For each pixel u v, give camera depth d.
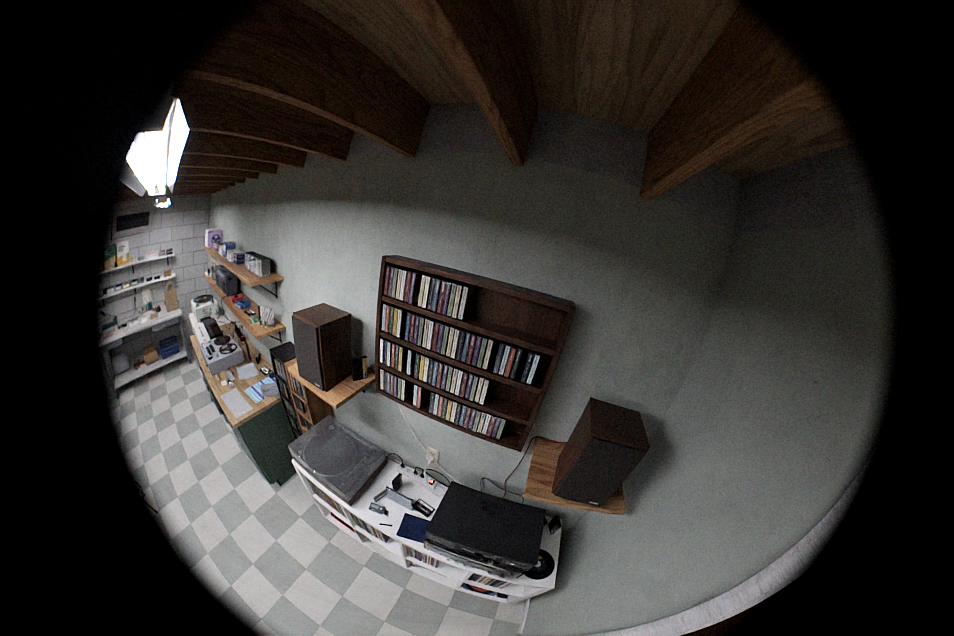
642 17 0.134
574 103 0.512
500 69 0.279
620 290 0.673
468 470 1.013
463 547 0.590
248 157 0.526
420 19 0.119
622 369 0.726
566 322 0.650
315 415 1.041
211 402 1.202
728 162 0.417
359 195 0.814
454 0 0.106
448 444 0.995
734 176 0.460
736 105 0.124
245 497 0.741
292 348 1.105
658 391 0.708
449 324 0.764
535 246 0.708
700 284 0.595
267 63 0.124
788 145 0.172
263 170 0.828
